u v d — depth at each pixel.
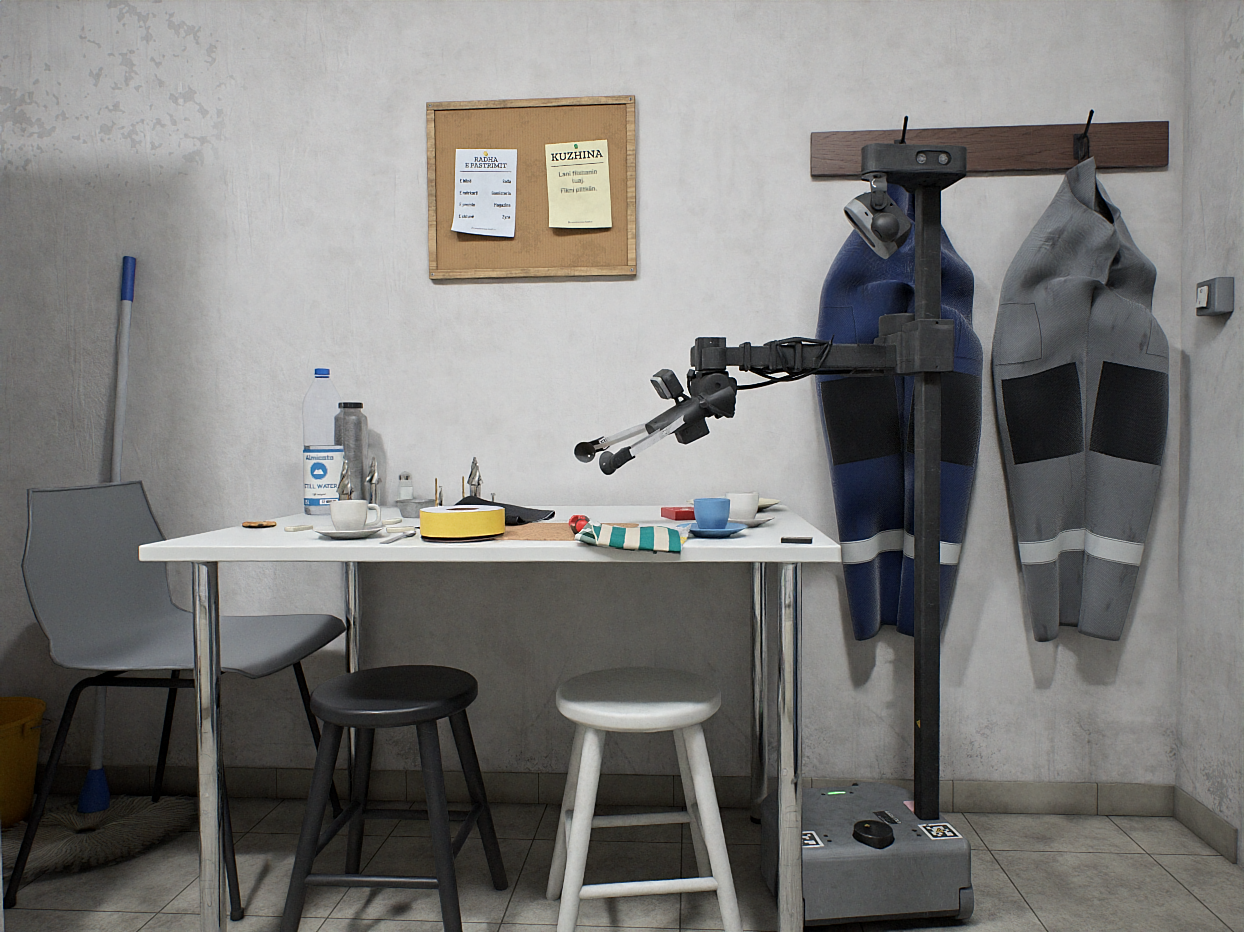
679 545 1.286
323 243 2.098
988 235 1.992
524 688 2.100
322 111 2.088
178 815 2.049
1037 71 1.973
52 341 2.153
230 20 2.096
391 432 2.102
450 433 2.092
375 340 2.097
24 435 2.166
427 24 2.064
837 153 1.989
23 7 2.130
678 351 2.049
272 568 2.133
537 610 2.092
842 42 2.000
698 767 1.431
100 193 2.132
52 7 2.125
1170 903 1.632
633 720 1.380
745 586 2.056
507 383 2.079
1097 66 1.964
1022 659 2.018
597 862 1.808
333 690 1.530
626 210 2.032
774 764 2.065
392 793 2.122
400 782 2.120
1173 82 1.954
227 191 2.110
